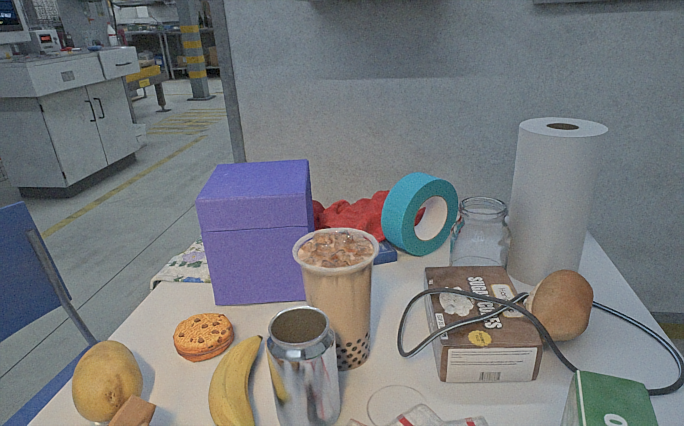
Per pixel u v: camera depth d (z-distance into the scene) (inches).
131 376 18.43
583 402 13.46
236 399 17.99
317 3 48.59
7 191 130.71
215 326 22.63
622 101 48.74
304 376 16.07
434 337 19.68
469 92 50.48
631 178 52.19
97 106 131.23
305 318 18.13
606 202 53.82
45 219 111.15
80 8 149.78
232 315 25.17
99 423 18.77
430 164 54.72
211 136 179.18
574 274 22.13
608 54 46.96
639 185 52.42
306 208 23.47
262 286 25.31
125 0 340.91
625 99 48.61
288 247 24.31
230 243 24.02
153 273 85.78
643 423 12.72
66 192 122.98
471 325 20.32
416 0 47.18
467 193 55.69
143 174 139.77
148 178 136.12
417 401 19.17
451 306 21.67
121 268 87.95
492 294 22.41
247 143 56.70
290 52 51.20
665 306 58.79
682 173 51.18
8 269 35.29
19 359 65.33
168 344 23.14
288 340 18.38
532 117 50.73
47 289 37.94
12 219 35.36
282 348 15.91
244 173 26.25
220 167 27.47
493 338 19.47
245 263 24.60
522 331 19.80
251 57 52.02
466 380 19.90
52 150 116.93
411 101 51.77
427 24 48.04
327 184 57.67
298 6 48.97
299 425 17.15
